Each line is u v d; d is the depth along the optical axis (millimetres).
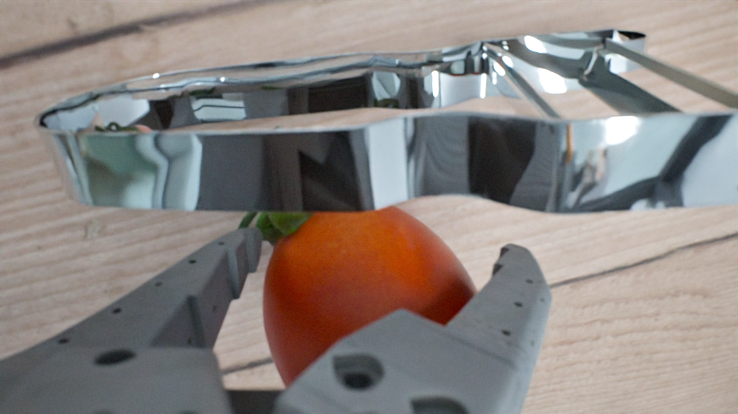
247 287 153
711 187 65
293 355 98
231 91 122
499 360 54
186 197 80
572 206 68
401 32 125
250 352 165
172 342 78
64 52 115
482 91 123
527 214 157
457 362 52
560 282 172
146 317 78
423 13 124
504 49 118
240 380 170
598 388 202
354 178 72
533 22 129
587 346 189
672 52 139
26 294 143
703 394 215
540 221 159
